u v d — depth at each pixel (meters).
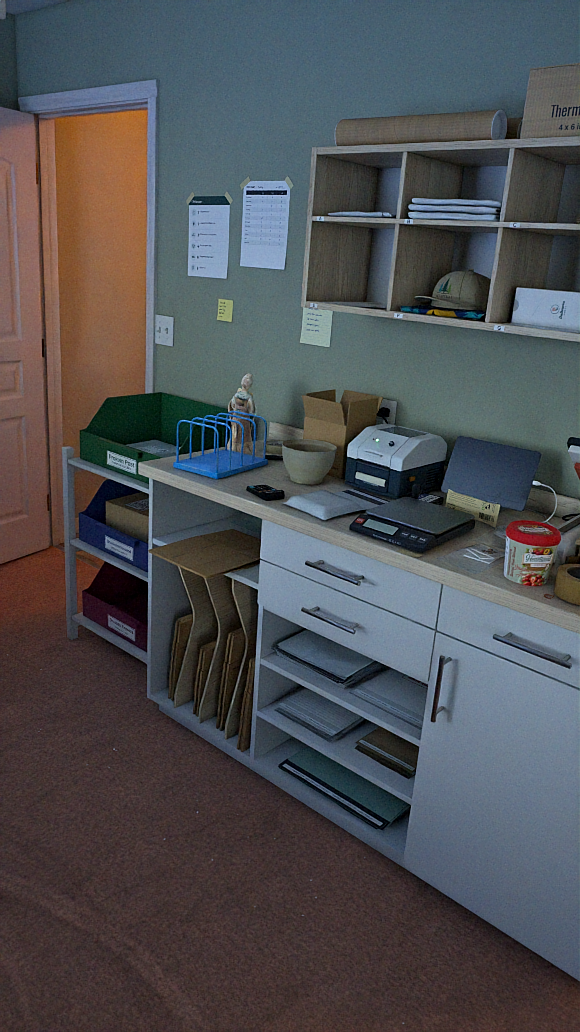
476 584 1.646
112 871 1.991
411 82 2.180
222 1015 1.637
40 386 3.731
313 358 2.609
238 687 2.389
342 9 2.278
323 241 2.194
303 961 1.776
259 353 2.769
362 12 2.237
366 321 2.439
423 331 2.311
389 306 2.029
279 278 2.639
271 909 1.910
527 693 1.640
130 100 2.953
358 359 2.488
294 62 2.426
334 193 2.176
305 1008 1.665
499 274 1.830
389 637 1.859
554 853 1.673
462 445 2.176
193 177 2.813
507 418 2.188
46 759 2.400
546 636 1.584
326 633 1.995
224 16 2.574
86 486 4.254
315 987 1.715
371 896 1.971
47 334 3.722
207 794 2.297
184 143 2.810
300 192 2.510
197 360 2.991
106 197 3.884
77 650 3.051
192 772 2.389
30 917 1.839
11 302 3.489
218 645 2.452
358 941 1.838
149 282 3.074
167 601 2.571
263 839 2.137
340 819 2.128
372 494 2.195
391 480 2.136
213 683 2.483
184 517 2.528
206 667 2.461
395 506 1.968
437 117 1.900
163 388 3.159
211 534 2.469
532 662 1.617
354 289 2.356
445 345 2.272
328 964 1.773
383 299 2.372
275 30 2.450
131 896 1.919
